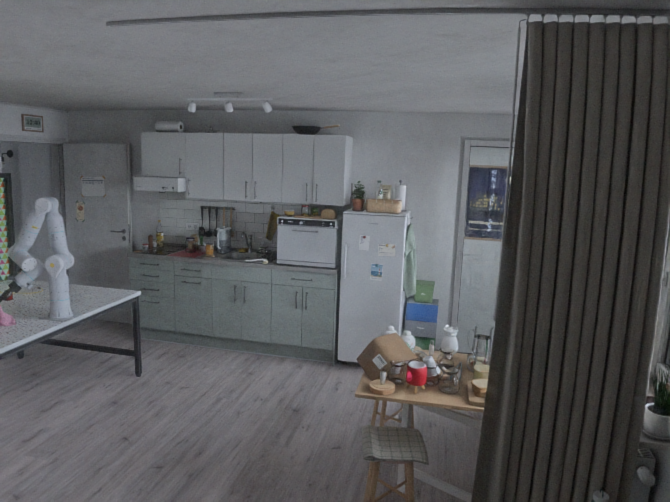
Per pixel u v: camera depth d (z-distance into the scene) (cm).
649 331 162.2
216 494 271.5
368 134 478.0
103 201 535.0
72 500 258.3
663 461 187.4
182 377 420.8
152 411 360.3
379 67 263.6
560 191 159.6
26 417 340.2
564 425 170.1
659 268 158.4
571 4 149.8
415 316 460.9
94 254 547.6
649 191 153.6
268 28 194.1
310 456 312.8
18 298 372.1
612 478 169.7
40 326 312.6
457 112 451.4
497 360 177.2
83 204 540.9
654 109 150.0
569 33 152.7
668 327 220.9
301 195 466.9
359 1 158.2
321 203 464.0
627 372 163.4
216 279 471.4
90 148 528.8
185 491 272.5
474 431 349.7
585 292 163.4
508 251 171.2
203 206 524.3
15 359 438.3
